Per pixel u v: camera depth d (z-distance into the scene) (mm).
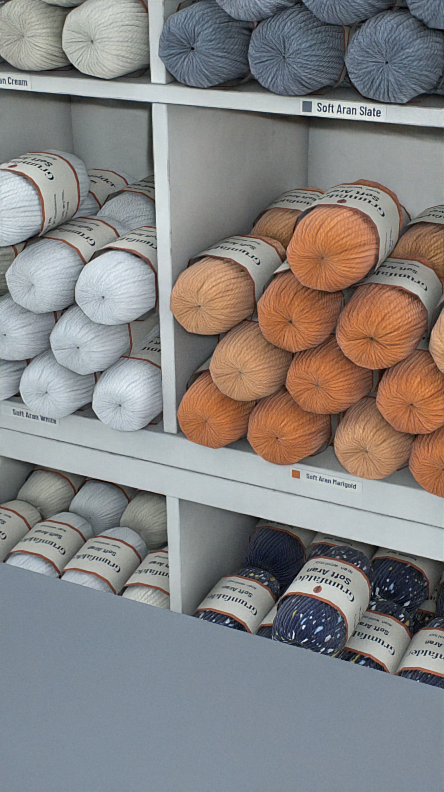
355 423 982
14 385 1138
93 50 925
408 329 922
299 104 893
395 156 1274
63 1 921
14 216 1006
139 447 1119
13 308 1080
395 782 850
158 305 1052
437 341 903
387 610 1192
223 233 1114
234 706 926
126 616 1037
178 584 1184
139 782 851
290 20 838
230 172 1102
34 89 991
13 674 964
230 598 1208
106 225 1111
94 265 1021
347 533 1056
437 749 881
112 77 951
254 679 957
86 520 1422
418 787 845
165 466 1116
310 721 910
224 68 878
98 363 1057
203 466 1095
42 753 879
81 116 1427
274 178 1223
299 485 1055
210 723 908
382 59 817
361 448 989
